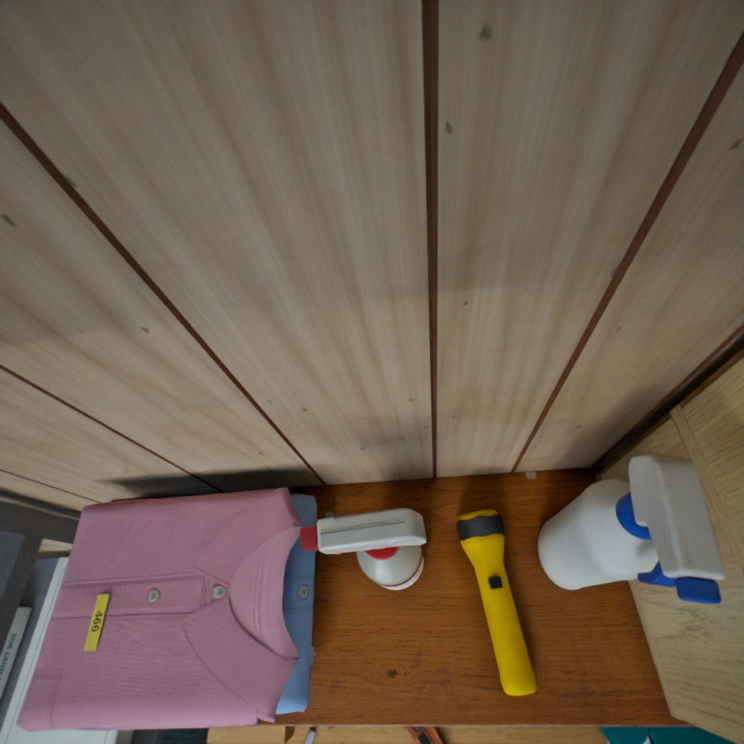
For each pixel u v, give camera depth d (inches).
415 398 13.45
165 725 14.42
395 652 17.71
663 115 5.89
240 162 6.34
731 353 11.55
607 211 7.30
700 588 8.74
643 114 5.87
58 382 11.96
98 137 5.95
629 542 11.69
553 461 19.57
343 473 20.35
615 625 17.07
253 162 6.34
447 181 6.71
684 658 14.21
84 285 8.55
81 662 15.55
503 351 11.15
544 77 5.43
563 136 6.12
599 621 17.22
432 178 6.74
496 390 13.11
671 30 5.03
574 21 4.92
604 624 17.14
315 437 16.15
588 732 29.28
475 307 9.51
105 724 14.56
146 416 14.09
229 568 16.50
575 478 20.28
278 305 9.26
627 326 10.31
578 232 7.69
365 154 6.28
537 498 20.06
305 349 10.82
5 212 6.99
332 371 11.83
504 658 16.02
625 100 5.71
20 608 35.37
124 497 23.17
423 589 18.78
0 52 5.04
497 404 14.00
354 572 19.58
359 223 7.38
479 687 16.69
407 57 5.20
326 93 5.53
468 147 6.23
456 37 5.03
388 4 4.74
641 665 16.30
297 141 6.08
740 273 8.76
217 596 16.05
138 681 14.94
